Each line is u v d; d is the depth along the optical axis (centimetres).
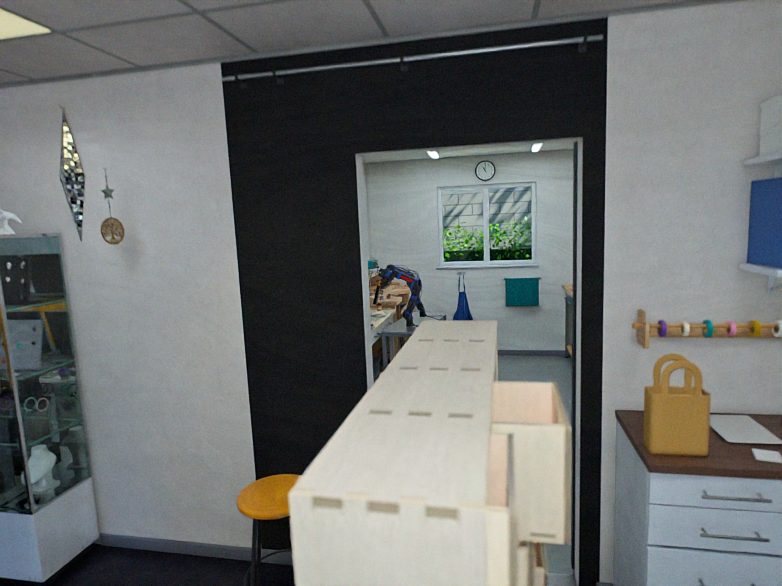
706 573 170.3
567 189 592.9
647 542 173.5
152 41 205.8
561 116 203.9
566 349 610.4
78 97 246.7
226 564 261.8
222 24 191.8
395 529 69.3
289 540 258.3
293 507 72.4
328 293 234.9
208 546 267.9
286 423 249.1
